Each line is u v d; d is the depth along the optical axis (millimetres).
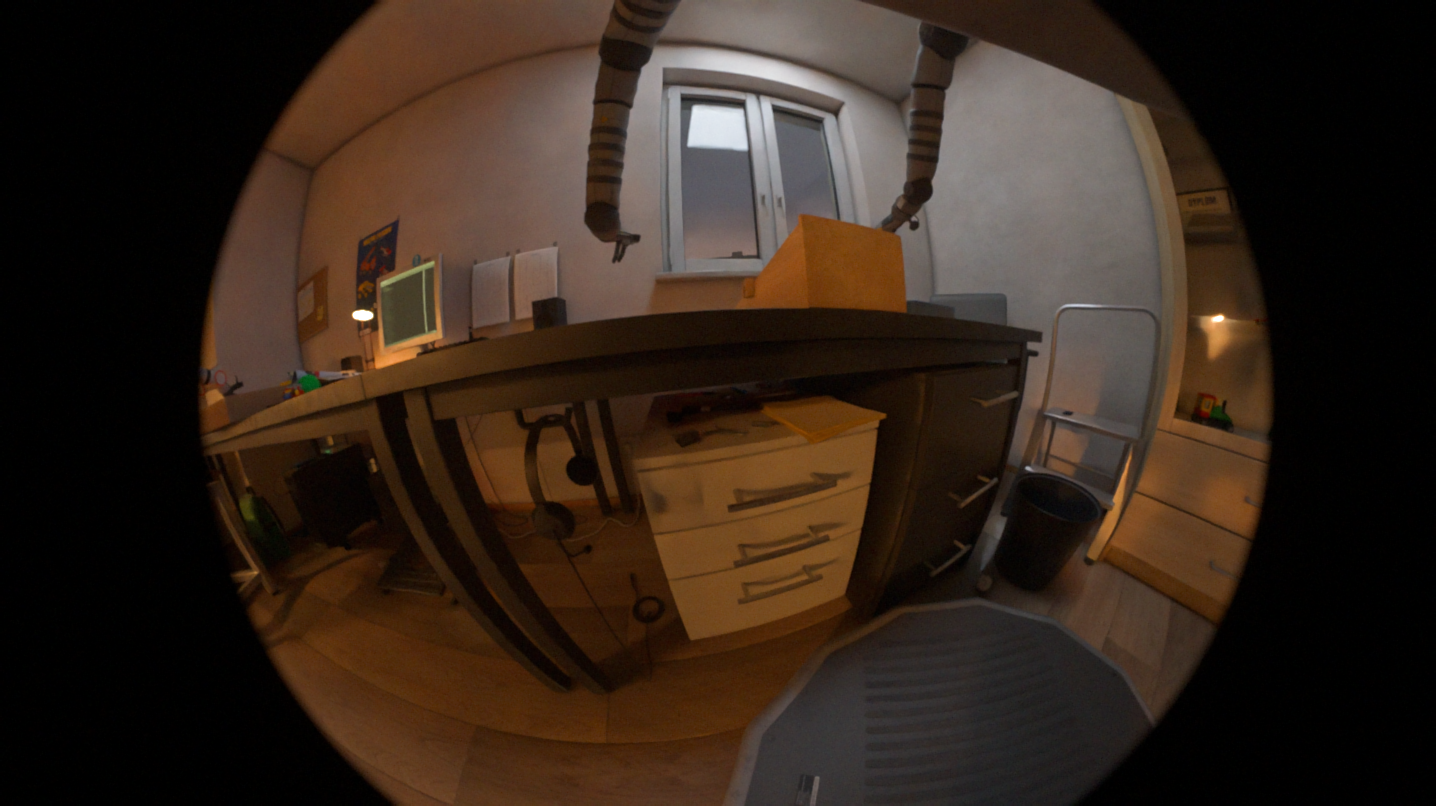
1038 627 161
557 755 150
